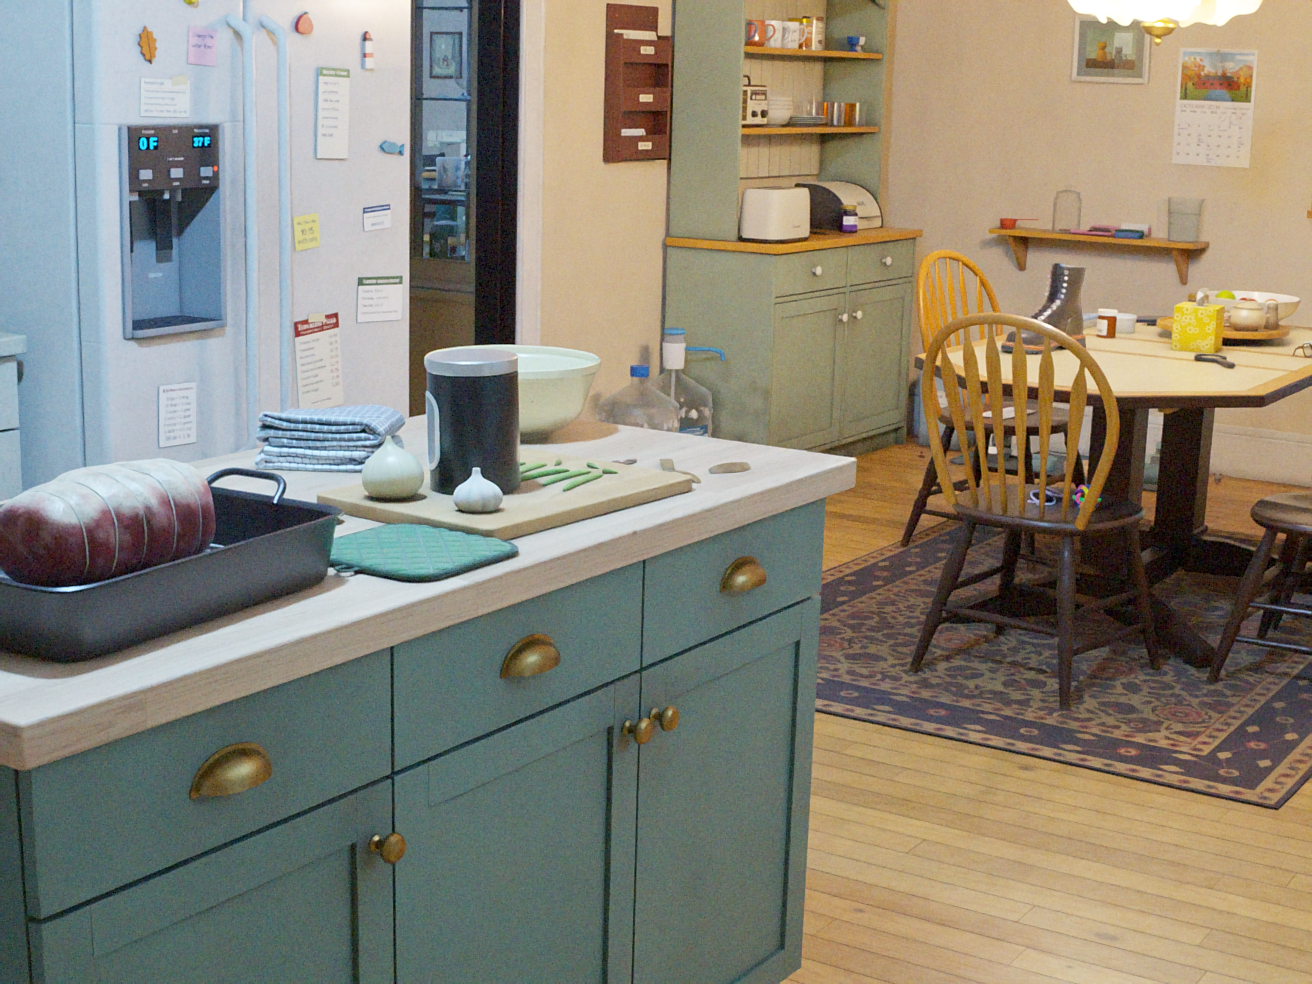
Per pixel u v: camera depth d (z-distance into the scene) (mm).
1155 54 7031
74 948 1667
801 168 7457
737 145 6553
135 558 1870
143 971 1753
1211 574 5670
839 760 4063
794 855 2821
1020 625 4491
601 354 6575
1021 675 4658
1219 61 6900
